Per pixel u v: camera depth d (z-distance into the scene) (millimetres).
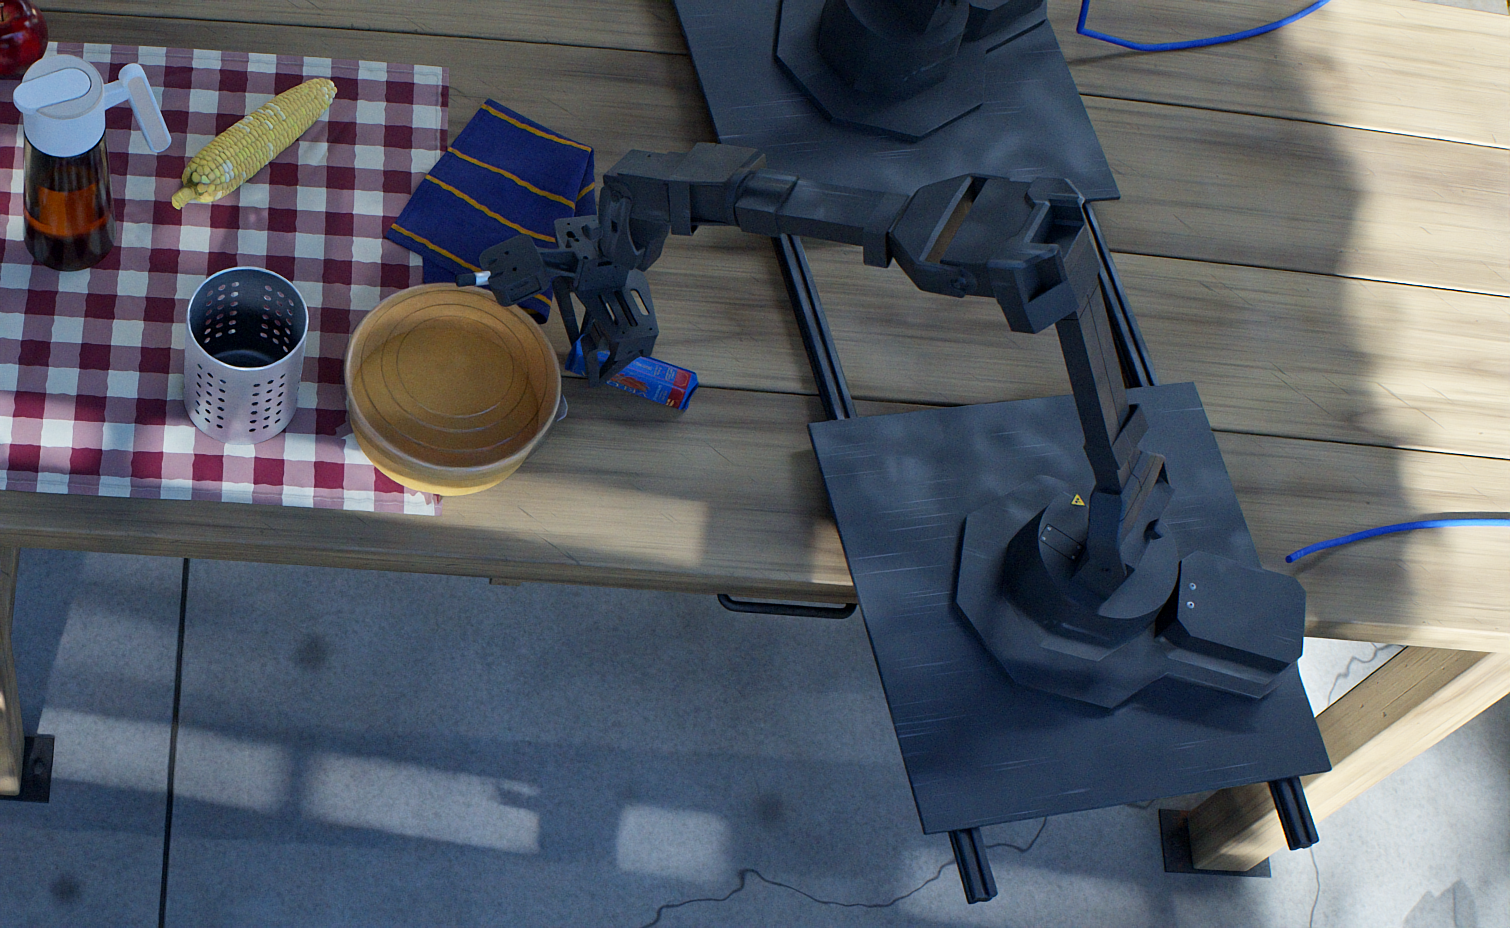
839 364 1829
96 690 2592
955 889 2501
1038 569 1667
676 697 2595
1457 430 1839
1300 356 1866
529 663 2611
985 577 1733
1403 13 2035
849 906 2492
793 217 1553
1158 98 1979
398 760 2560
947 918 2487
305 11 1999
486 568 1793
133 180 1919
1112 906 2493
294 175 1923
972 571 1735
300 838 2521
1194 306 1885
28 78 1694
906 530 1760
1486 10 3066
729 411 1833
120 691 2591
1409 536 1795
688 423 1828
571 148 1918
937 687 1704
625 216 1656
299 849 2515
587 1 2009
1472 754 2573
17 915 2481
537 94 1964
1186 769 1678
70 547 1810
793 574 1772
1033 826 2532
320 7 2001
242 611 2634
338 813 2533
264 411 1759
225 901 2490
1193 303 1886
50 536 1793
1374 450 1829
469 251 1889
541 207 1904
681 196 1611
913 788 1671
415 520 1788
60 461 1806
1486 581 1779
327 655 2612
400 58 1979
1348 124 1975
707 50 1955
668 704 2591
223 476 1802
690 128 1952
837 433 1795
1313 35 2018
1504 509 1808
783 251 1876
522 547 1779
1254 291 1893
